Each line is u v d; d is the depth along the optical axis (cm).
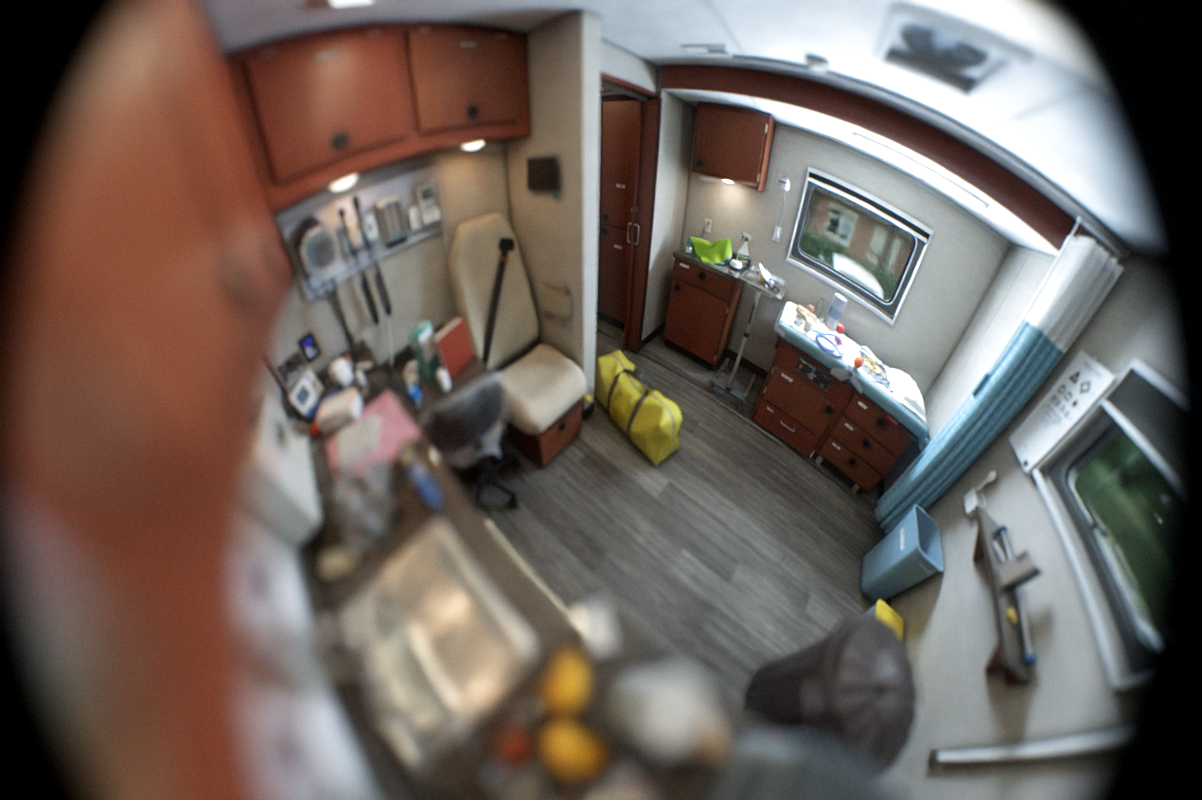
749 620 129.2
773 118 121.2
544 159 115.6
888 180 93.5
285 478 48.3
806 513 166.2
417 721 39.9
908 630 82.9
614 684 48.0
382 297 112.8
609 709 44.9
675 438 189.2
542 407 161.6
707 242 207.1
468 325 152.4
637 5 55.3
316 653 38.7
